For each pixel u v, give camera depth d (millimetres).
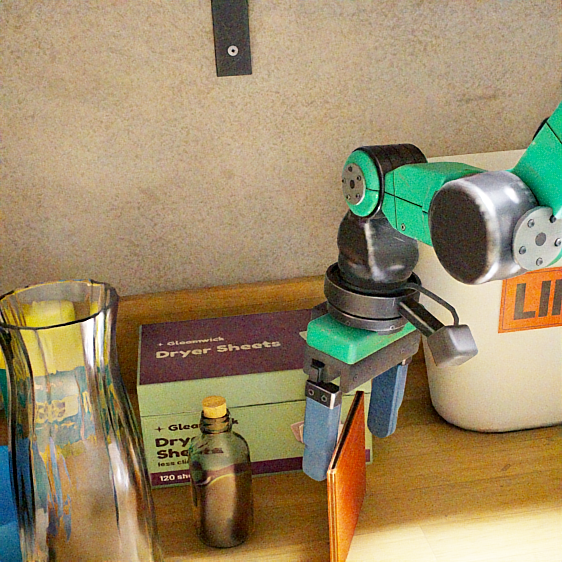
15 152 725
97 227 757
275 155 759
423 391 778
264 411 649
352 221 529
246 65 722
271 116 747
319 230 789
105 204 752
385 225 520
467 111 772
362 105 756
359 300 524
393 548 585
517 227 409
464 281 432
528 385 685
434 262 651
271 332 703
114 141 734
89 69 712
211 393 639
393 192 489
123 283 778
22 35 695
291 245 790
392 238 521
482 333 659
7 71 703
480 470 663
